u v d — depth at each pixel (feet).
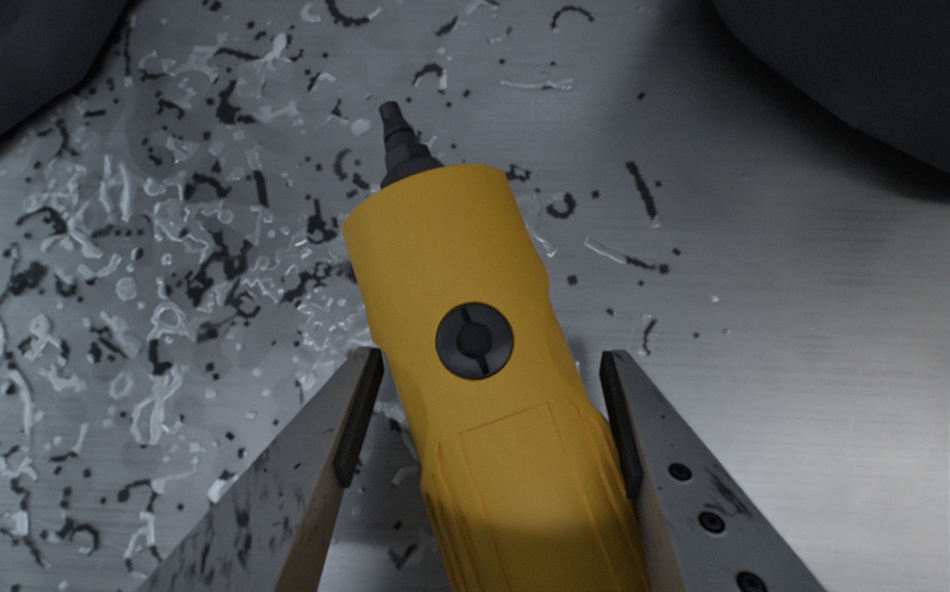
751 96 0.439
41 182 0.444
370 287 0.305
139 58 0.458
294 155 0.442
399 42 0.454
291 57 0.453
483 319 0.275
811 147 0.432
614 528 0.263
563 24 0.452
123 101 0.453
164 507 0.405
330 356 0.416
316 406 0.311
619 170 0.433
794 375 0.407
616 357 0.341
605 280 0.421
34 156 0.448
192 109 0.450
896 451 0.397
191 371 0.419
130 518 0.404
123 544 0.402
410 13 0.457
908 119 0.357
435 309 0.279
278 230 0.433
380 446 0.407
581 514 0.259
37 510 0.407
